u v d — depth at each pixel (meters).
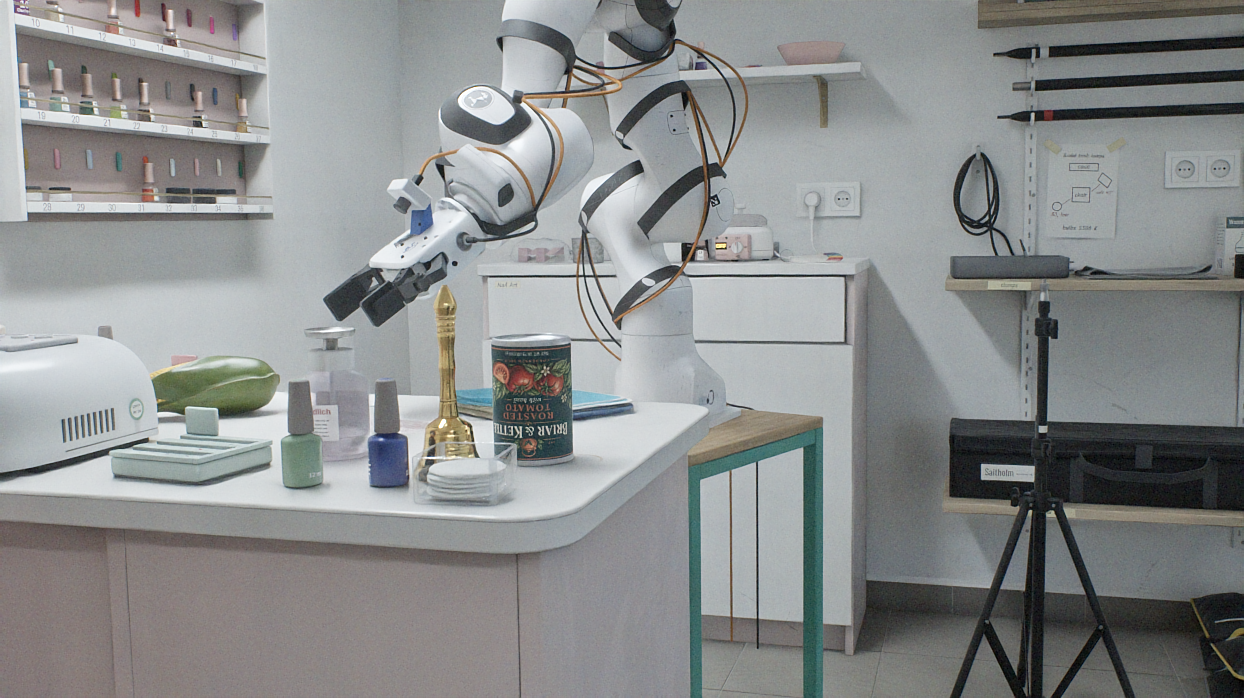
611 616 1.007
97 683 0.992
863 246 2.894
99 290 2.097
